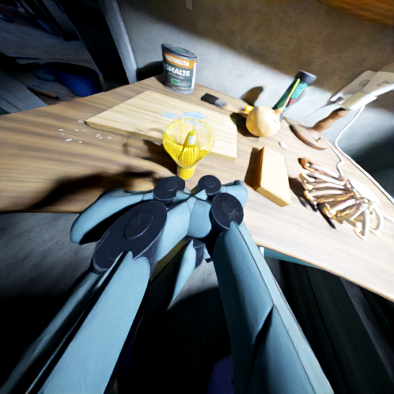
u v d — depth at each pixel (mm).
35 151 155
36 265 561
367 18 317
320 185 191
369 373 471
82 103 223
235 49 394
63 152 160
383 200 306
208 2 334
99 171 154
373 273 181
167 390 490
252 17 340
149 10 366
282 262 777
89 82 1159
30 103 864
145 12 371
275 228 170
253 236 154
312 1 313
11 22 1785
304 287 644
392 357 459
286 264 749
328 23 333
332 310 548
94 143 177
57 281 546
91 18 1382
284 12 327
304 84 325
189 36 389
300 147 368
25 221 625
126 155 176
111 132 197
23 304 517
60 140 169
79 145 170
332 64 390
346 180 185
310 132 409
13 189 131
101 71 1483
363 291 526
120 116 206
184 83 355
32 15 2040
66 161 154
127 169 163
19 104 827
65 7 1172
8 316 506
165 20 374
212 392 446
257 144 304
